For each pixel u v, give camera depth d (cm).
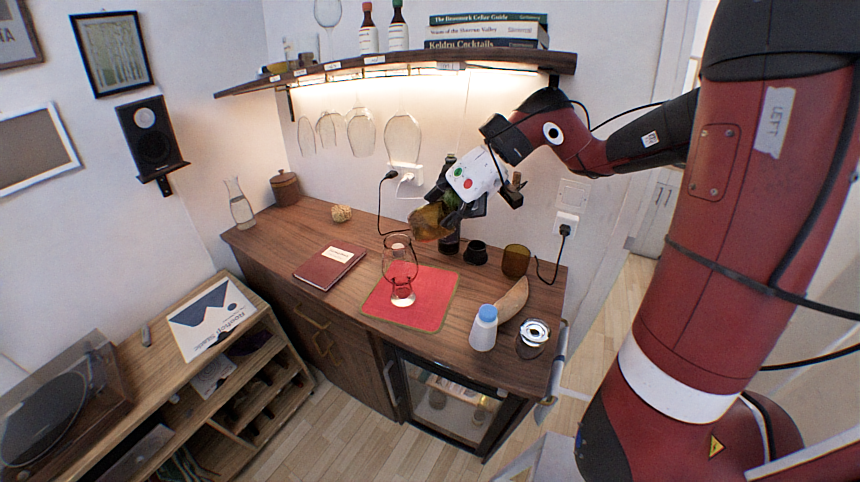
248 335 99.2
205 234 94.6
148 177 57.6
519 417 57.5
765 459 10.7
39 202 38.3
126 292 66.5
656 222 191.6
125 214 63.2
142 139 52.7
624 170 37.5
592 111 56.0
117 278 63.1
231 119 92.1
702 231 11.8
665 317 13.9
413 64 48.4
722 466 11.9
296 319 93.4
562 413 111.4
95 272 55.8
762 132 8.0
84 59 38.9
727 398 10.4
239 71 87.4
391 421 114.4
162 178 72.5
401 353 68.7
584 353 140.2
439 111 76.5
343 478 89.2
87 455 32.2
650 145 29.8
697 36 128.4
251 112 99.4
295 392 116.1
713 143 11.1
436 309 66.6
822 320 41.1
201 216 91.3
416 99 77.8
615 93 51.0
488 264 81.3
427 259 84.1
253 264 96.4
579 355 139.6
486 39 39.2
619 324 154.7
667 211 182.1
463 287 73.3
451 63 39.3
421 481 89.7
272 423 100.4
